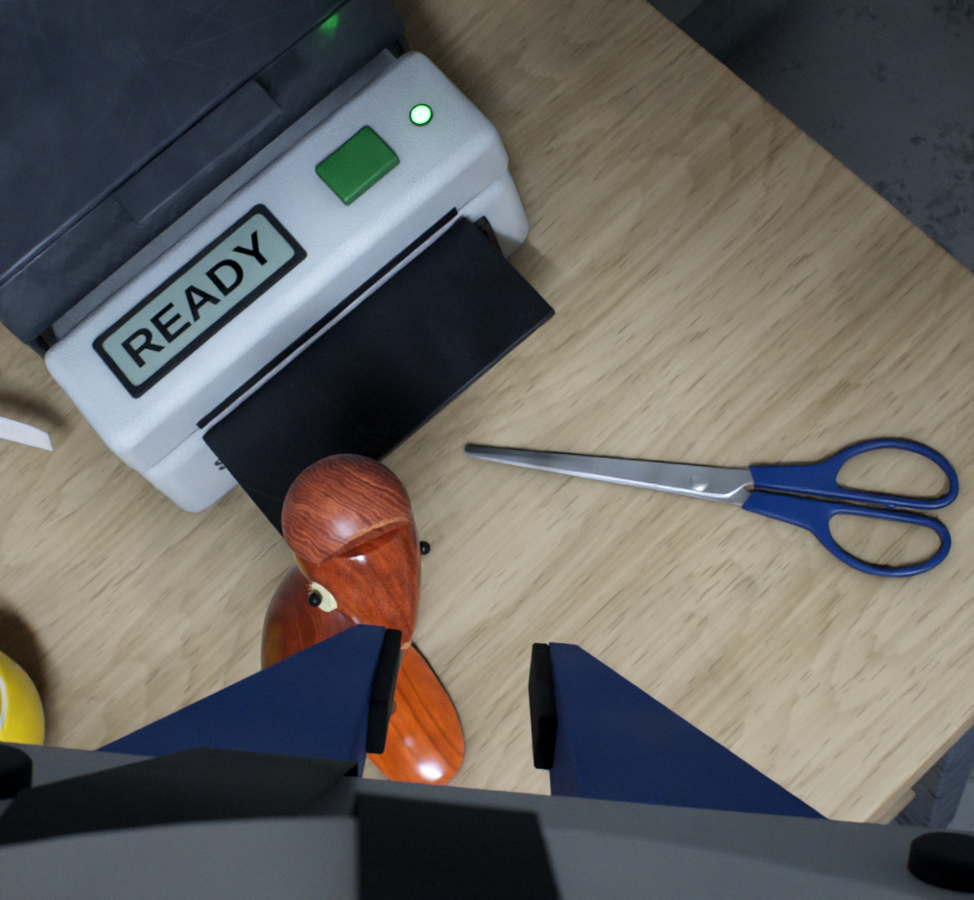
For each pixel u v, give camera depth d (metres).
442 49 0.764
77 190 0.615
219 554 0.712
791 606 0.667
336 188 0.642
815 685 0.656
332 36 0.632
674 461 0.691
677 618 0.673
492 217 0.685
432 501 0.703
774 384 0.694
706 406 0.696
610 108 0.742
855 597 0.664
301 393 0.659
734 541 0.678
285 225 0.646
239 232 0.647
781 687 0.658
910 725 0.646
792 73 1.715
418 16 0.771
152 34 0.629
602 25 0.755
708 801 0.163
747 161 0.724
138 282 0.649
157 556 0.716
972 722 0.663
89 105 0.625
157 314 0.643
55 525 0.728
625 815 0.120
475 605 0.688
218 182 0.651
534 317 0.652
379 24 0.645
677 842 0.116
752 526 0.678
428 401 0.649
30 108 0.629
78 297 0.646
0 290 0.614
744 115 0.731
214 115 0.617
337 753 0.167
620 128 0.739
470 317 0.656
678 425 0.696
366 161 0.644
